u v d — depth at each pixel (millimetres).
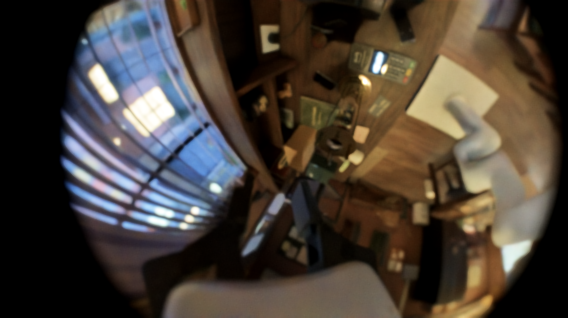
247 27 279
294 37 358
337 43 325
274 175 879
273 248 1562
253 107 351
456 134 442
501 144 549
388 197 2164
